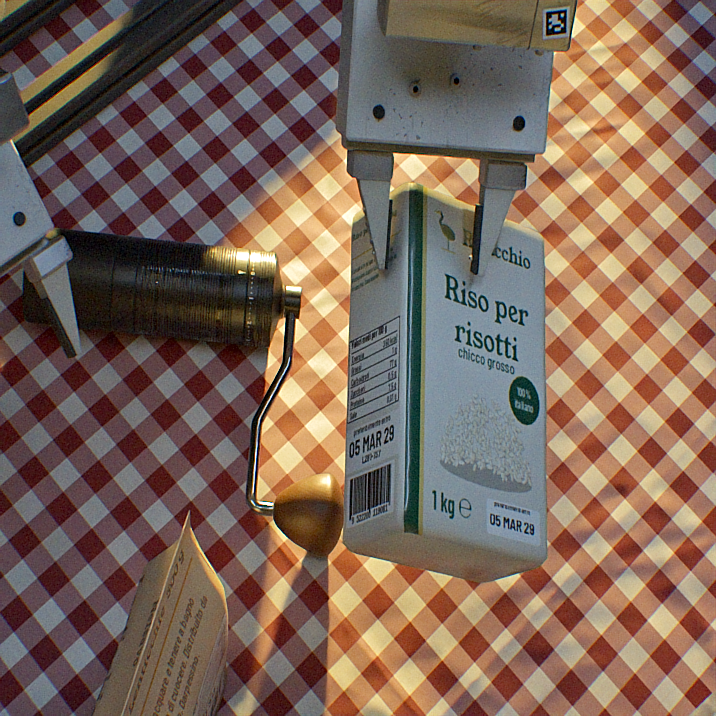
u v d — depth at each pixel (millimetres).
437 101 787
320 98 1155
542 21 732
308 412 1045
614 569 1018
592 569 1016
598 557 1020
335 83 1162
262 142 1134
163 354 1054
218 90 1150
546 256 1115
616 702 980
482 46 785
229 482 1018
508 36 733
